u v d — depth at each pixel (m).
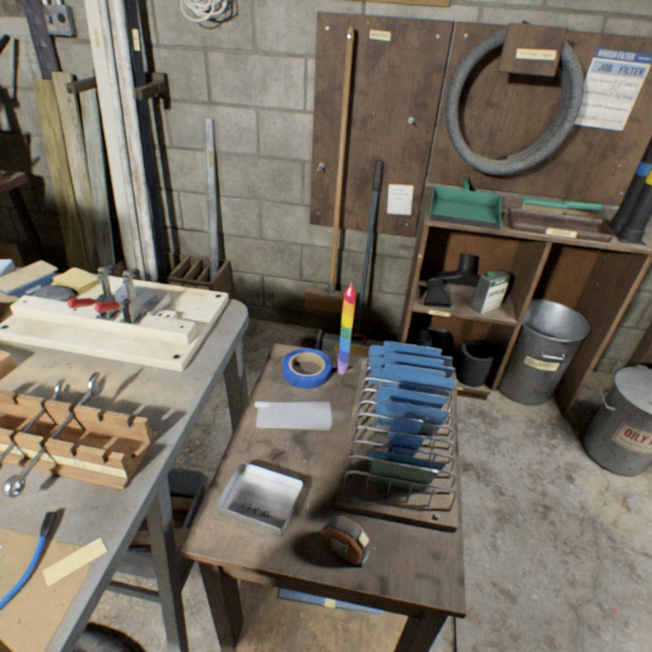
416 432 0.840
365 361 1.099
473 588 1.473
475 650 1.332
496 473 1.833
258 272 2.392
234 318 1.047
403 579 0.714
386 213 2.050
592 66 1.583
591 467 1.875
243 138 1.990
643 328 2.162
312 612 1.107
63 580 0.580
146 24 1.789
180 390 0.859
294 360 1.094
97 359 0.916
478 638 1.357
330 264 2.284
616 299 1.769
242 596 1.128
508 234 1.634
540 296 2.154
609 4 1.489
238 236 2.292
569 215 1.701
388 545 0.757
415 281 1.830
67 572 0.588
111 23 1.733
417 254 1.812
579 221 1.706
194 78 1.878
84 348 0.914
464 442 1.952
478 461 1.876
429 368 0.952
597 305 1.921
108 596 1.400
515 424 2.046
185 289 1.096
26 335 0.933
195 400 0.841
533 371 2.015
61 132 2.045
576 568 1.538
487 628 1.380
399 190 1.977
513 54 1.459
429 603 0.687
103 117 1.938
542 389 2.070
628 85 1.595
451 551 0.753
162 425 0.791
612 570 1.537
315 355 1.096
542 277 2.095
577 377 2.006
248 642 1.049
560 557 1.567
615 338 2.223
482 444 1.948
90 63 1.919
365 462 0.868
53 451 0.687
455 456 0.908
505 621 1.398
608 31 1.532
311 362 1.111
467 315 1.884
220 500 0.789
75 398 0.830
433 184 1.954
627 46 1.530
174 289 1.093
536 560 1.555
